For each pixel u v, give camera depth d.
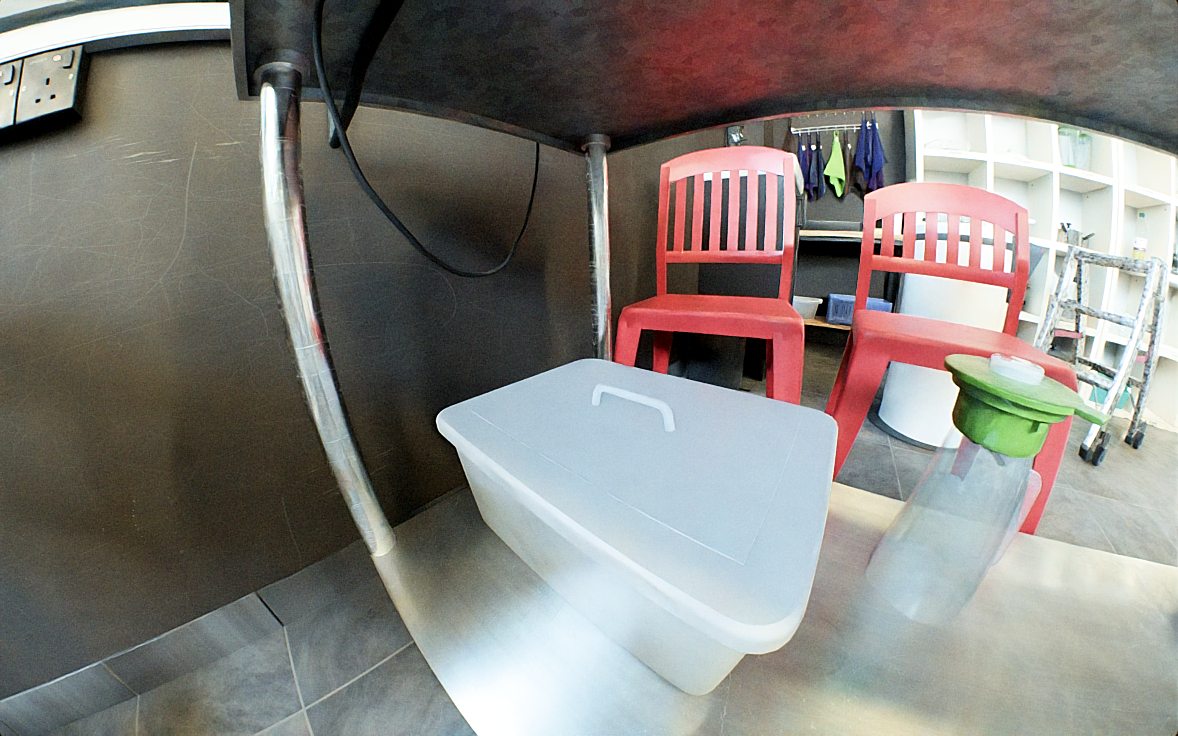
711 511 0.194
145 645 0.155
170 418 0.238
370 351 0.455
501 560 0.344
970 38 0.108
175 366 0.241
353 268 0.411
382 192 0.417
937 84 0.192
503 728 0.176
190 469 0.261
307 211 0.343
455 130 0.478
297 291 0.238
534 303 0.704
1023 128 0.694
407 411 0.520
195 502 0.264
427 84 0.292
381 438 0.489
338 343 0.415
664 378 0.437
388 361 0.480
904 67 0.192
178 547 0.237
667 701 0.194
